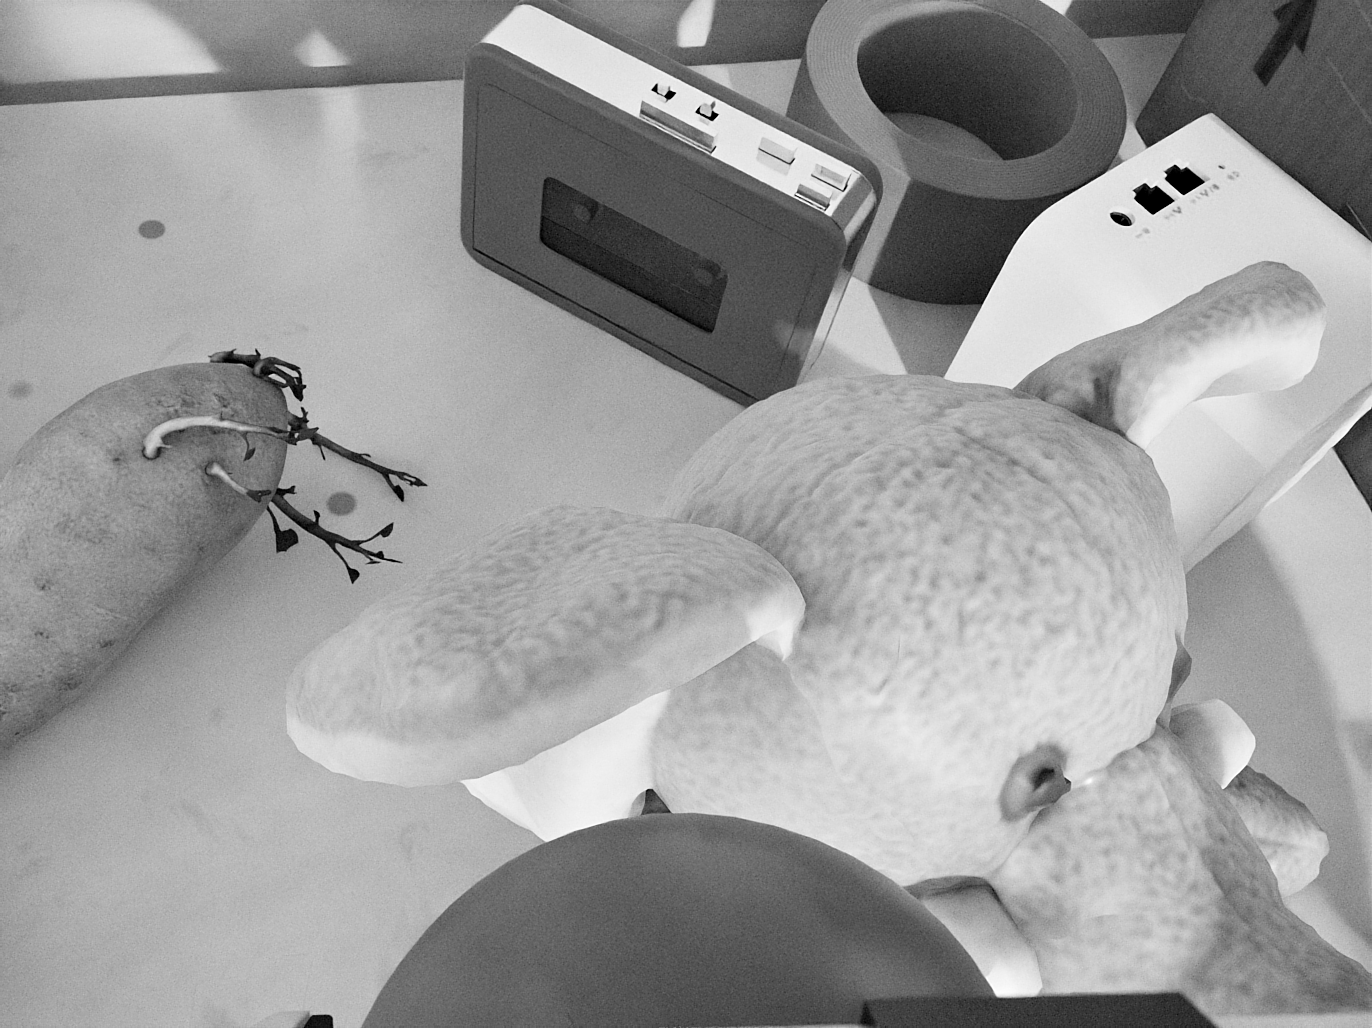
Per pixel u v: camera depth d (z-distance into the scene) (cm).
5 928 31.9
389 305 43.2
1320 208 38.8
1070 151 44.5
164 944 32.2
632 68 37.8
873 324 46.0
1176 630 20.9
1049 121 48.1
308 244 43.9
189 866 33.2
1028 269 37.6
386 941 33.0
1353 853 38.4
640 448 41.8
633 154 37.5
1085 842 19.2
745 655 18.5
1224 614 42.0
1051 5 56.5
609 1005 9.4
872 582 18.0
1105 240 36.8
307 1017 11.4
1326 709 40.7
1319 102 44.3
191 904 32.8
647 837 10.7
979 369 41.1
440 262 44.4
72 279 41.8
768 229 37.1
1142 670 18.8
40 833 33.1
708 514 20.0
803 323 39.1
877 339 45.7
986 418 20.2
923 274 45.7
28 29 45.1
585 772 20.3
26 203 43.0
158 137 45.3
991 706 18.0
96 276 42.0
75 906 32.4
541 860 10.8
